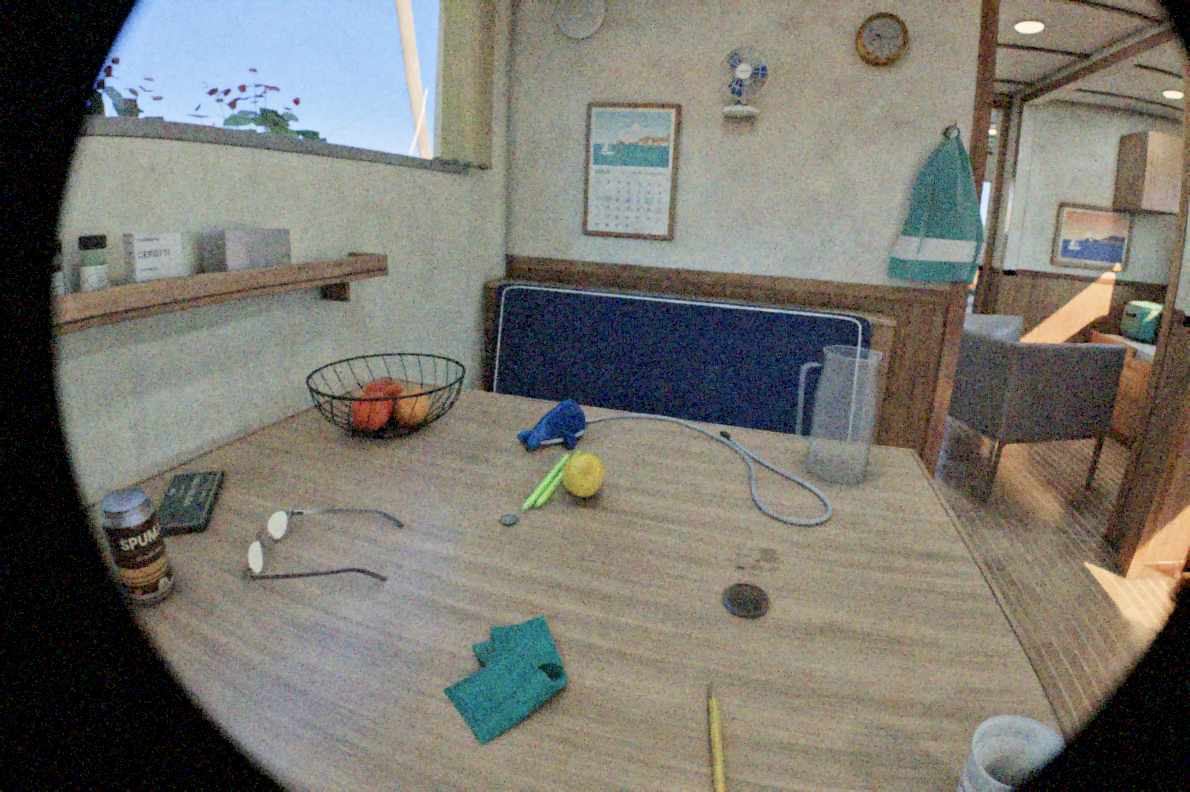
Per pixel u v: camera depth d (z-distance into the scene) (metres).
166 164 0.705
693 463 0.879
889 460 0.927
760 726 0.402
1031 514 2.050
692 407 1.526
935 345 1.605
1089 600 1.491
